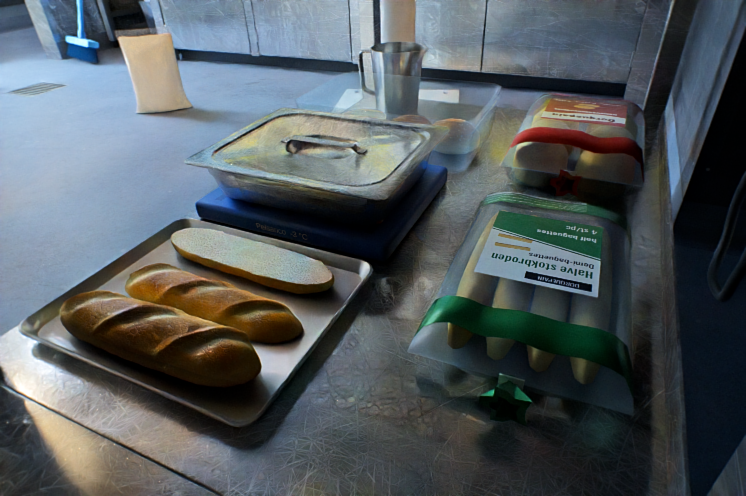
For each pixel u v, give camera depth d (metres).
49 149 1.577
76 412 0.464
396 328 0.543
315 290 0.578
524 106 1.761
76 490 0.399
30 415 0.463
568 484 0.388
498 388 0.407
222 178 0.714
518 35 1.788
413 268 0.635
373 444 0.424
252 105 1.885
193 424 0.448
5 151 1.576
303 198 0.668
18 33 3.458
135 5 3.008
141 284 0.589
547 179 0.788
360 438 0.429
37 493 0.398
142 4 2.637
